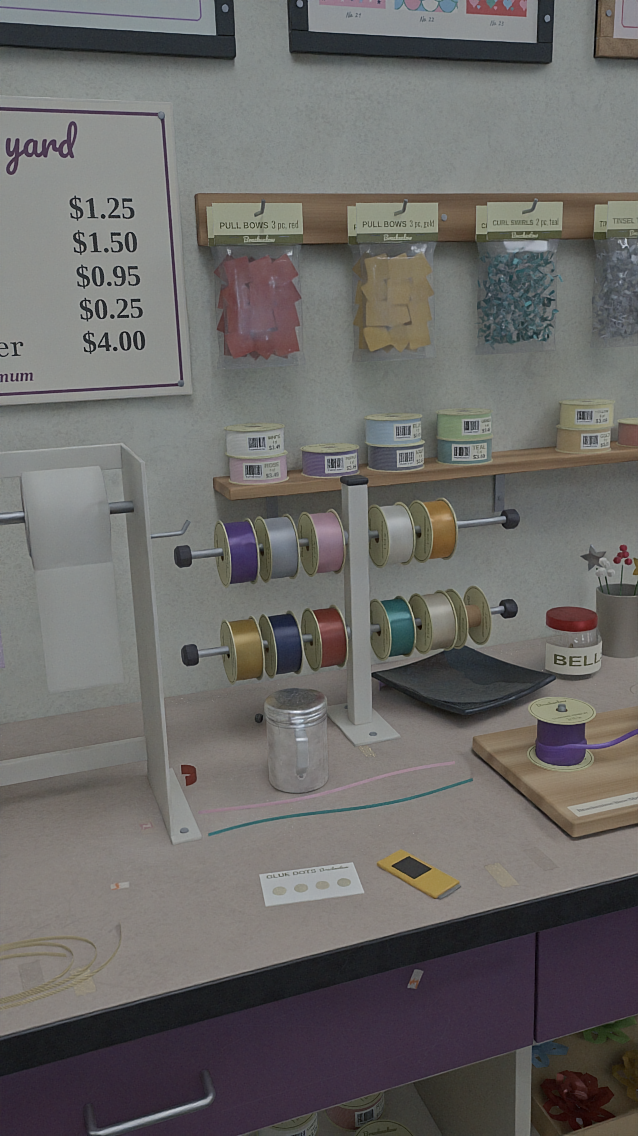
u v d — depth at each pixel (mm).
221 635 1178
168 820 983
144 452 1254
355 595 1177
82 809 1049
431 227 1231
